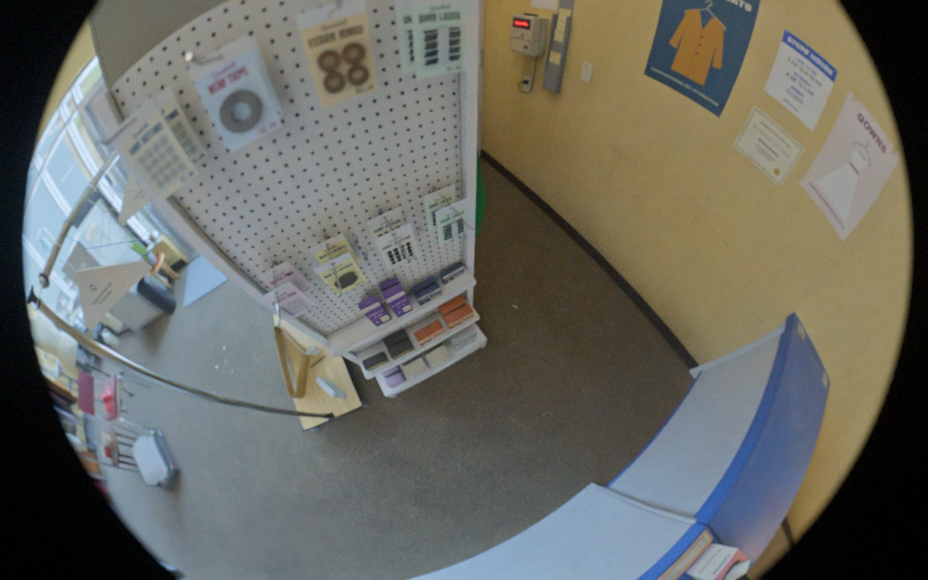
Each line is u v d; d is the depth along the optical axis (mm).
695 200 941
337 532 697
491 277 1741
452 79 421
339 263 472
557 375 1331
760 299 713
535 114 1664
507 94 1796
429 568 609
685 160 908
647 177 1149
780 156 465
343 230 535
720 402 701
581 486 910
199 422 906
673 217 1097
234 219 352
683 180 962
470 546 719
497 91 1874
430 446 1098
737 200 731
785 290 569
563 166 1686
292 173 377
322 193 442
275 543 514
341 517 770
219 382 1145
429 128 477
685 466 541
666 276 1268
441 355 1193
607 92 1105
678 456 637
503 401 1254
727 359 931
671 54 695
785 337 495
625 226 1430
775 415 310
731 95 559
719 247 892
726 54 478
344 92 271
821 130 239
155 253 1402
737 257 807
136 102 110
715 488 308
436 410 1224
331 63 232
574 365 1360
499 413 1213
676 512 348
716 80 584
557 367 1360
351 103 356
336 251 522
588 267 1779
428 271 853
